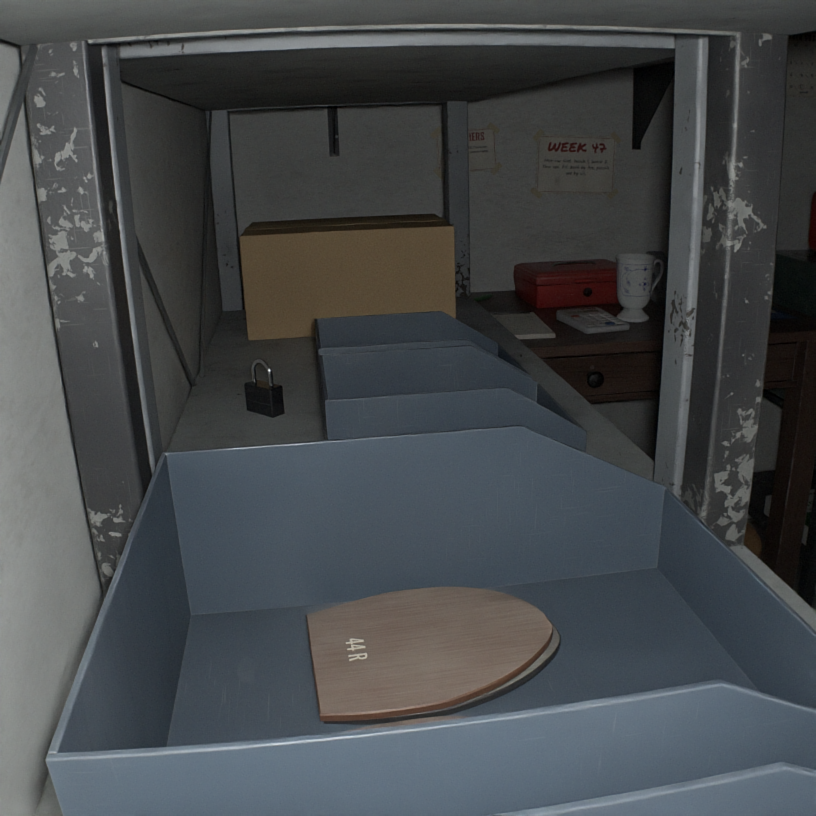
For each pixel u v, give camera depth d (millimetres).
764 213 461
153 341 798
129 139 725
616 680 397
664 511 485
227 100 992
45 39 365
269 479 447
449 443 455
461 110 1291
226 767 219
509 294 1955
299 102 1143
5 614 361
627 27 416
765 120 443
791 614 350
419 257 1119
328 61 574
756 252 468
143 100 801
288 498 452
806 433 1633
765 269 472
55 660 424
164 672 374
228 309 1342
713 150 468
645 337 1517
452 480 463
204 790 221
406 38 478
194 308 1118
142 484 465
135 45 458
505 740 229
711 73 459
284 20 368
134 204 738
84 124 396
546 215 1978
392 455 453
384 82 813
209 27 375
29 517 408
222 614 468
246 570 463
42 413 443
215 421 809
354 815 231
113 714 277
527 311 1720
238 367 1000
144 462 476
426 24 403
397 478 458
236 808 224
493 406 596
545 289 1772
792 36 1910
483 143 1901
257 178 1858
